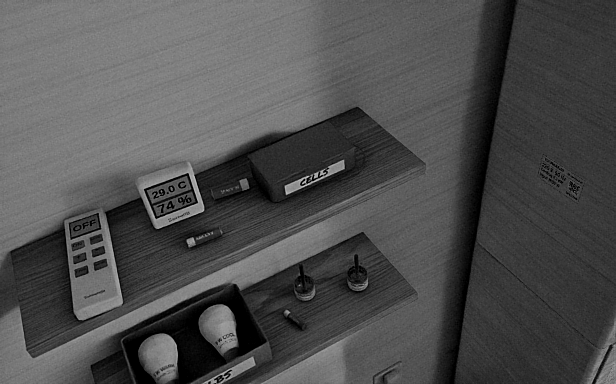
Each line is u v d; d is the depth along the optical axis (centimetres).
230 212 70.4
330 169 71.2
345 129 79.7
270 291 95.3
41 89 61.0
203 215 70.7
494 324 123.6
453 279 129.1
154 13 61.7
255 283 97.2
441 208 109.9
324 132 74.0
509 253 107.6
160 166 73.8
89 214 71.0
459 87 91.6
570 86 78.9
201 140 74.3
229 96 72.3
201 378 79.8
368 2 73.8
